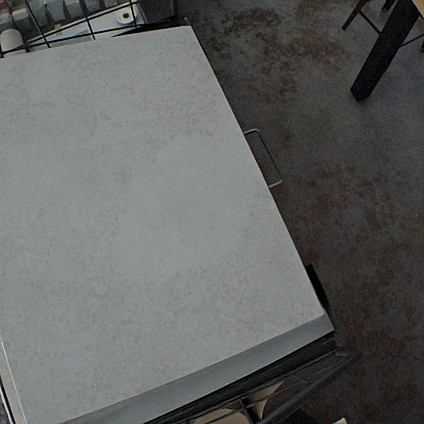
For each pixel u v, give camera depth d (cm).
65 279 44.5
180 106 56.7
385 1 259.5
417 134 229.1
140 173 51.5
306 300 50.3
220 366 50.2
